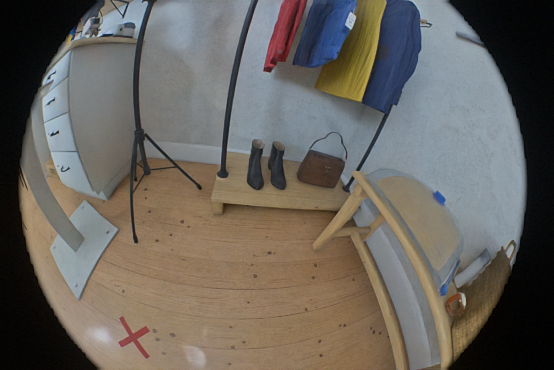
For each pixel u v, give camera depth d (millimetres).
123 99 507
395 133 674
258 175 783
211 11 420
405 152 612
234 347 295
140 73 549
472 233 203
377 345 298
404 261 525
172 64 588
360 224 886
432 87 371
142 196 657
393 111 671
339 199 872
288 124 965
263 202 700
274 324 394
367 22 267
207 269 504
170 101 735
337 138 1069
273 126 963
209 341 290
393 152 695
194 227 634
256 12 472
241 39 389
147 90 641
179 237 570
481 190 185
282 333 369
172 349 213
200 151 983
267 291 496
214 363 225
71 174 299
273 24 536
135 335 182
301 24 540
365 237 714
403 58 284
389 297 507
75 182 333
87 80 185
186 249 539
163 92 685
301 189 856
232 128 934
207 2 367
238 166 884
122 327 173
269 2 429
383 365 193
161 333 244
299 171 896
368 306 474
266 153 1085
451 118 312
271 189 790
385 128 747
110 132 483
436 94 361
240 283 498
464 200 272
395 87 367
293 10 214
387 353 245
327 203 812
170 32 442
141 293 323
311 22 418
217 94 776
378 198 379
